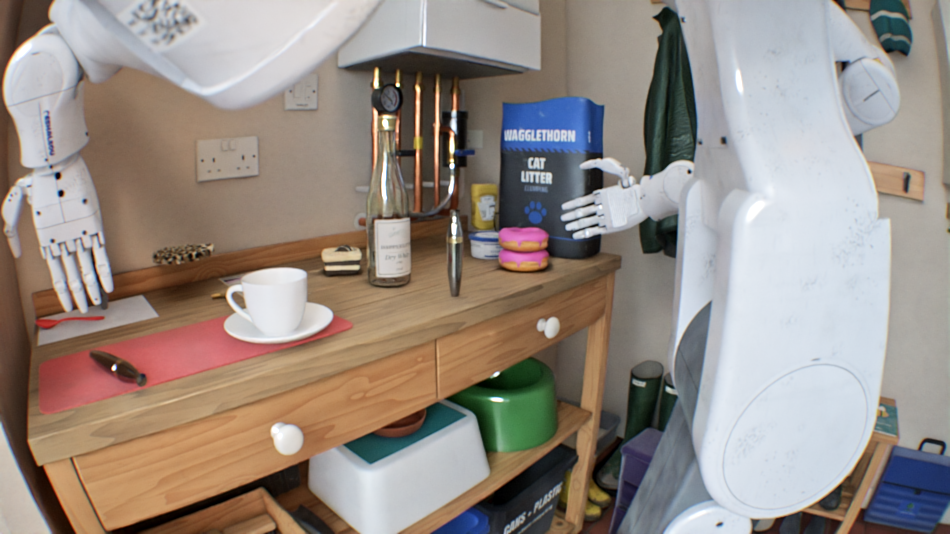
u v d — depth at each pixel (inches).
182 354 21.41
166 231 33.06
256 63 4.85
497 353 34.06
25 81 8.81
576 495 51.65
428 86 50.73
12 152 21.35
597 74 66.42
